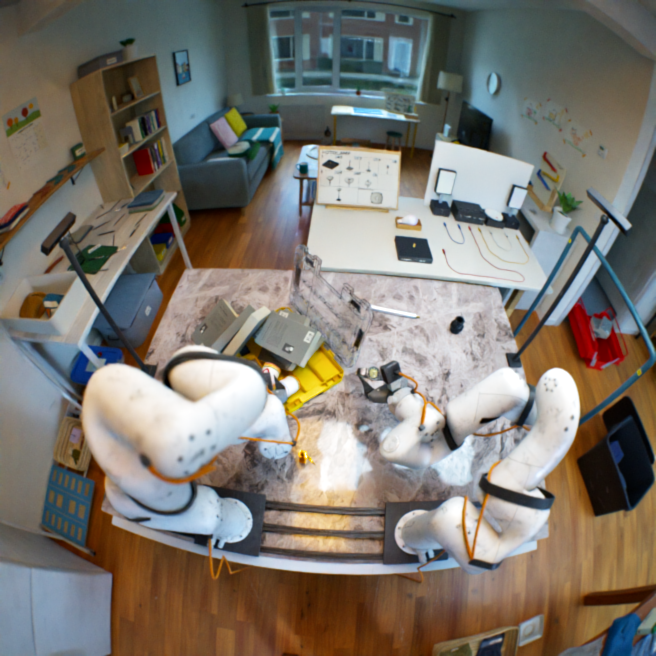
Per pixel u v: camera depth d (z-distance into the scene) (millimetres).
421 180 3512
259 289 1242
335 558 661
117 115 1637
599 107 999
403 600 1099
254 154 2836
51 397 1448
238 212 2981
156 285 2173
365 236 1468
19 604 353
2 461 930
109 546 1172
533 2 910
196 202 2739
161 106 1842
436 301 1211
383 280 1276
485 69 2388
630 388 1728
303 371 1019
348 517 747
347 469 831
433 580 1153
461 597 1069
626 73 587
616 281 713
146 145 1982
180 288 1252
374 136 4262
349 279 1277
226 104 3740
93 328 1915
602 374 1833
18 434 1107
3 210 906
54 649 357
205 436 294
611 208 479
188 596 1077
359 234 1477
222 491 759
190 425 277
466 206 1572
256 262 2498
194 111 2877
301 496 783
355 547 694
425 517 560
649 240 1621
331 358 1024
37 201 1025
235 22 2690
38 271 1295
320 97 3786
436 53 2906
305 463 840
